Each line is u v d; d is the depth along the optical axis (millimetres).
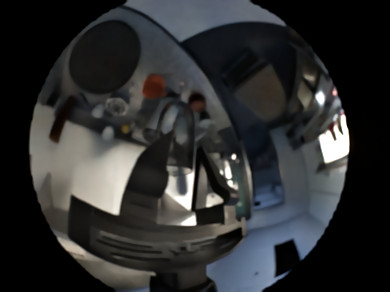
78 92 212
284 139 2127
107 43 102
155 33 143
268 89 790
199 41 635
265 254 678
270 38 310
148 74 298
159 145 73
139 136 635
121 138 558
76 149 299
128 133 613
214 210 78
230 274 540
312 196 861
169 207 663
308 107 686
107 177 440
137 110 477
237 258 965
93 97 294
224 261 996
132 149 648
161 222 380
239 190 1230
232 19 80
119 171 521
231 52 735
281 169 2035
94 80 215
